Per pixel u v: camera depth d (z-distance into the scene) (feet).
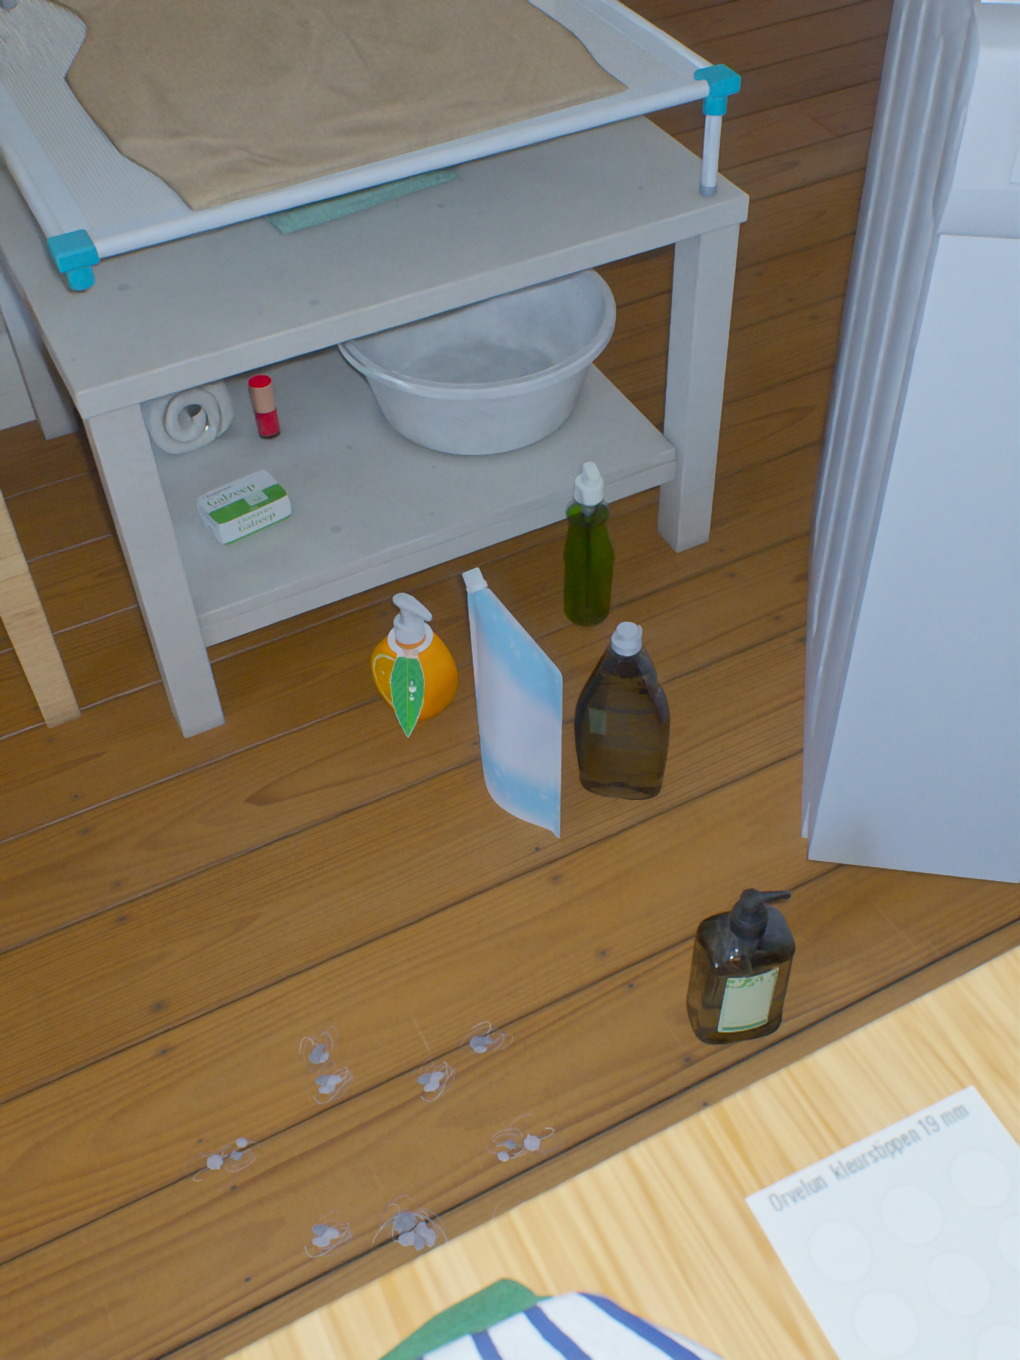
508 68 4.577
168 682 5.047
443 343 6.065
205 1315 3.828
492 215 4.759
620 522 6.055
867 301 4.375
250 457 5.594
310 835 4.941
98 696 5.429
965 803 4.223
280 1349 1.394
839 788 4.265
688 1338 1.254
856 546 3.992
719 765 5.110
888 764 4.151
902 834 4.377
